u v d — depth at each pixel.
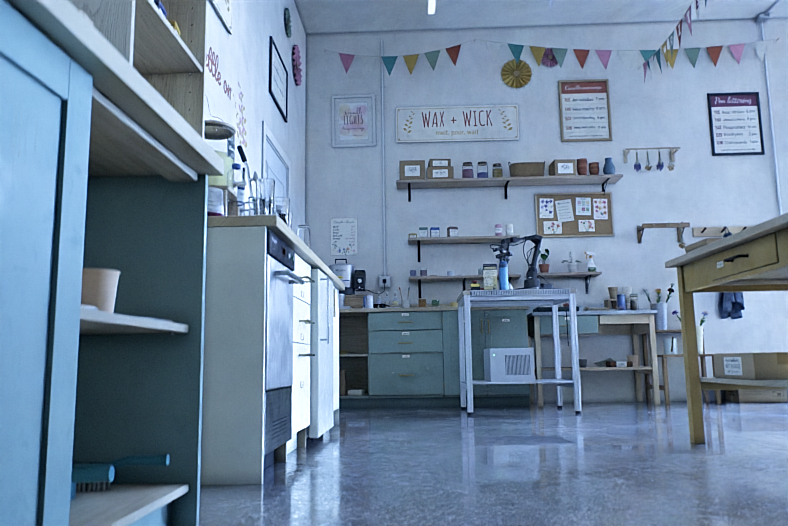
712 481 2.087
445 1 6.058
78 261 1.018
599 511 1.700
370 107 6.467
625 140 6.327
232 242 2.271
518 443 3.112
